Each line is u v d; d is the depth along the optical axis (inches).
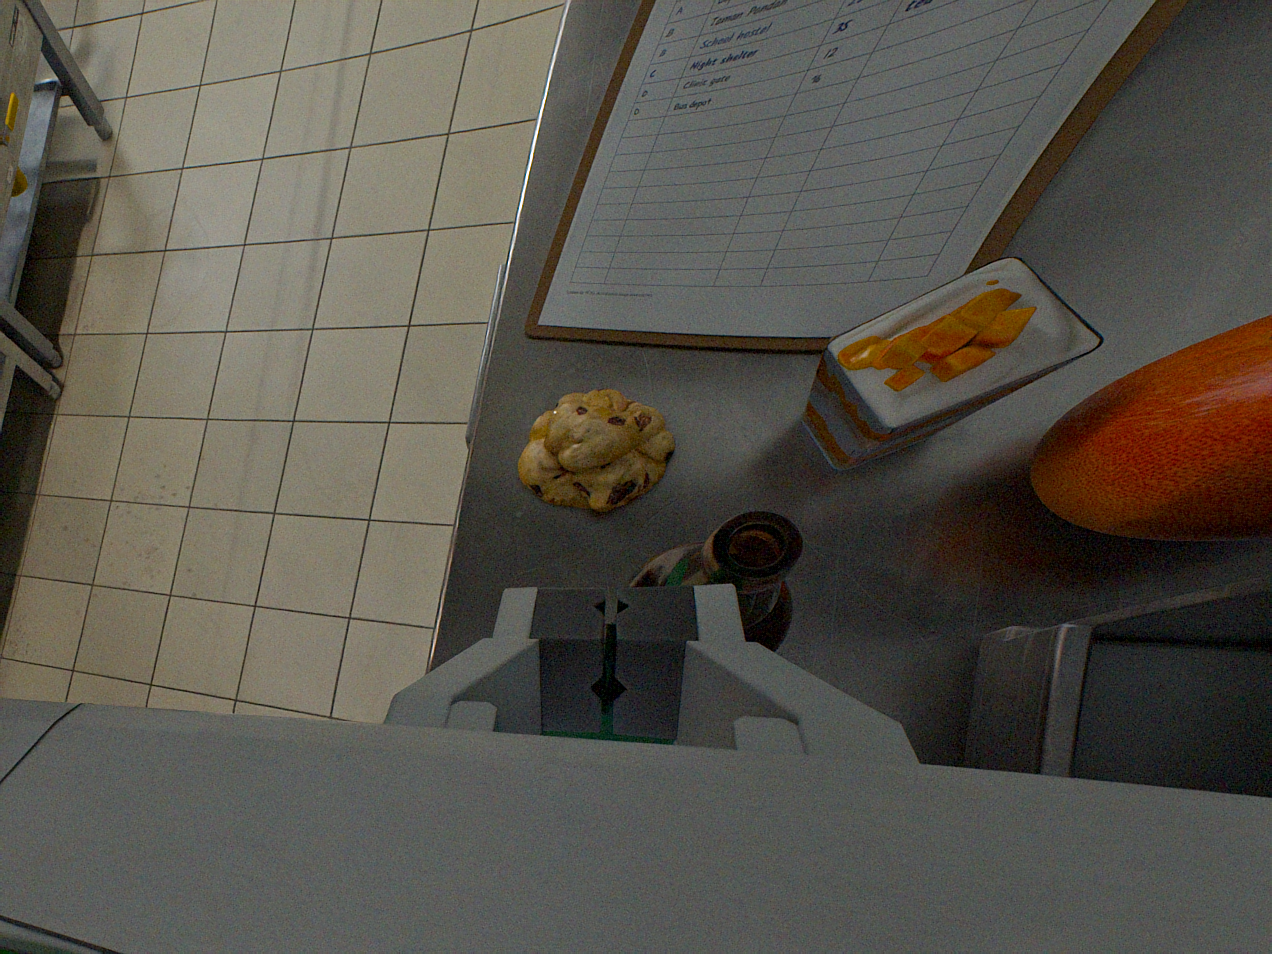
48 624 68.96
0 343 64.56
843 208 20.47
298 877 2.98
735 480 20.30
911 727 18.25
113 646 66.05
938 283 19.53
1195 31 19.46
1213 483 15.49
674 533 20.59
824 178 20.75
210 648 62.57
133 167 73.85
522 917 2.64
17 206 70.39
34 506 71.75
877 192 20.31
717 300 21.06
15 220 70.21
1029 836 2.54
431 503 57.78
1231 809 2.59
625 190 22.44
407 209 62.59
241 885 3.02
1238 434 15.23
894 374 16.56
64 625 68.30
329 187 65.59
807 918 2.43
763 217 21.04
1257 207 18.57
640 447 20.76
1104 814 2.58
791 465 19.92
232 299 67.45
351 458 60.77
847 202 20.47
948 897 2.42
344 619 58.74
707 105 22.07
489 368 23.17
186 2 74.45
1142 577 17.72
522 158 59.76
